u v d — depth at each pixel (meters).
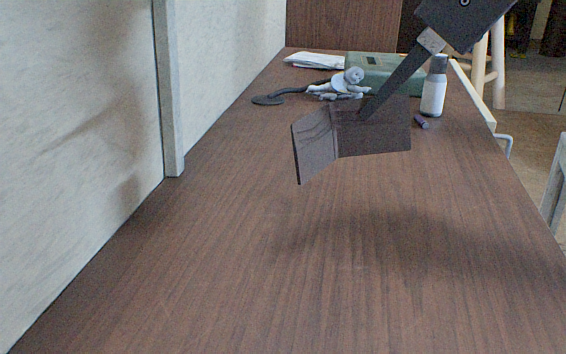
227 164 0.638
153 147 0.560
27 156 0.346
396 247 0.479
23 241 0.351
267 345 0.358
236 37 0.865
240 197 0.559
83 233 0.430
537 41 4.517
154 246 0.466
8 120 0.323
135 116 0.507
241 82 0.934
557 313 0.401
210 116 0.762
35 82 0.346
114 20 0.445
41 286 0.378
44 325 0.368
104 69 0.436
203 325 0.374
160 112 0.569
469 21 0.366
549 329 0.384
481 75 2.492
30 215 0.356
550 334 0.379
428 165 0.658
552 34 4.161
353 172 0.630
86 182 0.427
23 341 0.353
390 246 0.480
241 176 0.608
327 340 0.364
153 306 0.391
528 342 0.370
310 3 1.317
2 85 0.315
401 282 0.430
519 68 3.787
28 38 0.334
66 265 0.409
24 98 0.337
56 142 0.378
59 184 0.387
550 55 4.220
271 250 0.466
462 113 0.867
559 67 3.871
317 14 1.326
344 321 0.383
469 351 0.360
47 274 0.384
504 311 0.400
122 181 0.493
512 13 4.358
